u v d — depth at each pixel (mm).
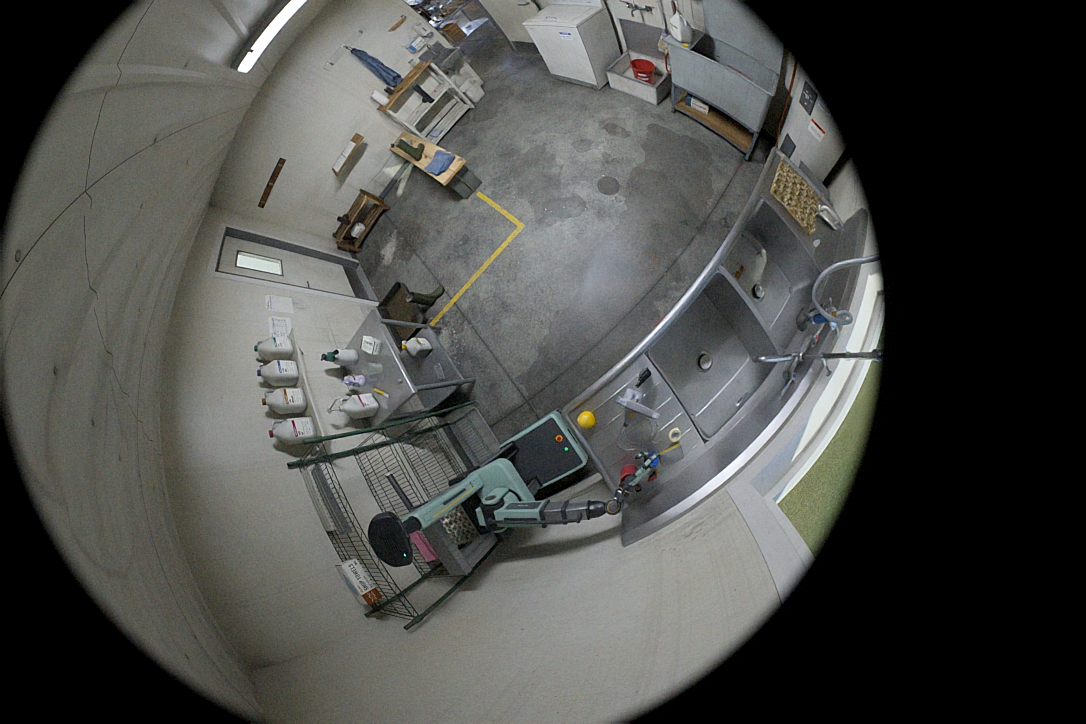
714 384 743
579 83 1668
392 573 1015
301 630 441
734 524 182
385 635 524
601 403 908
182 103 281
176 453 727
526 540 1110
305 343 2002
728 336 713
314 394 1719
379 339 1833
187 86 241
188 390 1007
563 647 208
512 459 1726
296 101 1835
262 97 1564
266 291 2057
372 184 3296
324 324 2332
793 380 237
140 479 326
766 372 414
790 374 249
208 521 622
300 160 2464
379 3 1152
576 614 326
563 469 1471
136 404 463
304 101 1886
